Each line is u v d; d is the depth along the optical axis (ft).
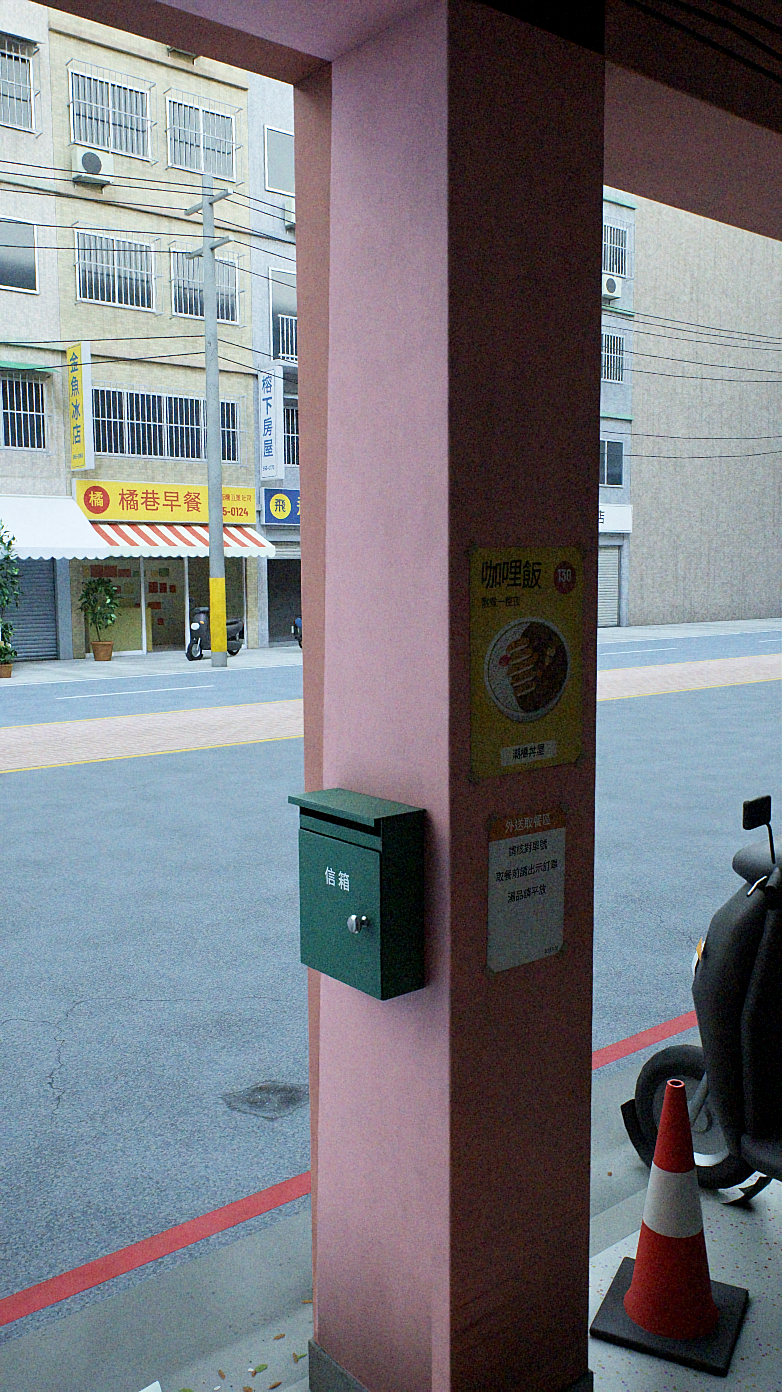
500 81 6.363
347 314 6.968
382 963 6.650
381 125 6.583
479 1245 7.045
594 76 6.842
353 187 6.827
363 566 7.036
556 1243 7.524
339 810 6.747
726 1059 9.907
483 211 6.362
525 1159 7.255
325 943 7.075
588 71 6.806
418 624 6.666
